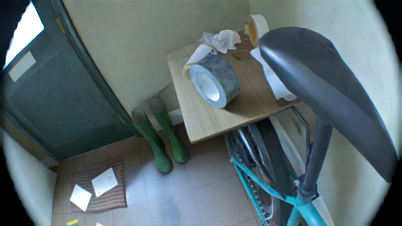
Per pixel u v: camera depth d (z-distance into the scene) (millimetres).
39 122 976
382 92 292
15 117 829
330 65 167
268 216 619
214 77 364
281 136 1083
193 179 1107
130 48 886
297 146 931
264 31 503
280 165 443
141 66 988
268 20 776
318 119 205
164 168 1132
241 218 894
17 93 735
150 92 1141
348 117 132
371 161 112
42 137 1075
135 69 989
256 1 792
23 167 855
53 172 1221
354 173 467
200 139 403
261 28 500
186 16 851
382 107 303
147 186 1121
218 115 433
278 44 204
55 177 1228
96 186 1153
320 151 222
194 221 930
